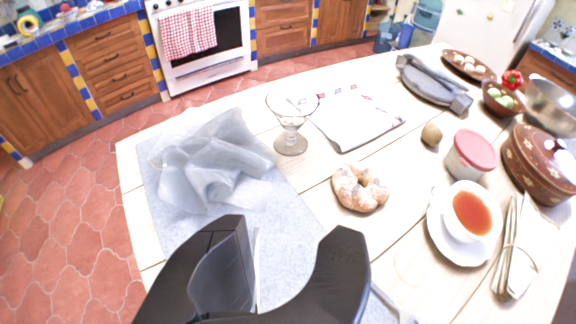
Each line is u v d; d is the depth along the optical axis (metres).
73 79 1.297
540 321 0.225
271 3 1.786
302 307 0.076
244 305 0.142
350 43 2.653
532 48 1.137
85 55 1.255
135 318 0.068
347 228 0.128
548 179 0.321
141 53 1.508
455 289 0.278
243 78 2.125
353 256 0.103
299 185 0.397
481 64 0.740
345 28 2.384
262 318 0.072
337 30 2.356
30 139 1.316
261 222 0.350
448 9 1.518
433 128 0.432
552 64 1.078
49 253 1.025
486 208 0.307
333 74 0.619
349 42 2.633
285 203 0.371
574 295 0.558
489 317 0.244
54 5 1.220
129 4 1.195
